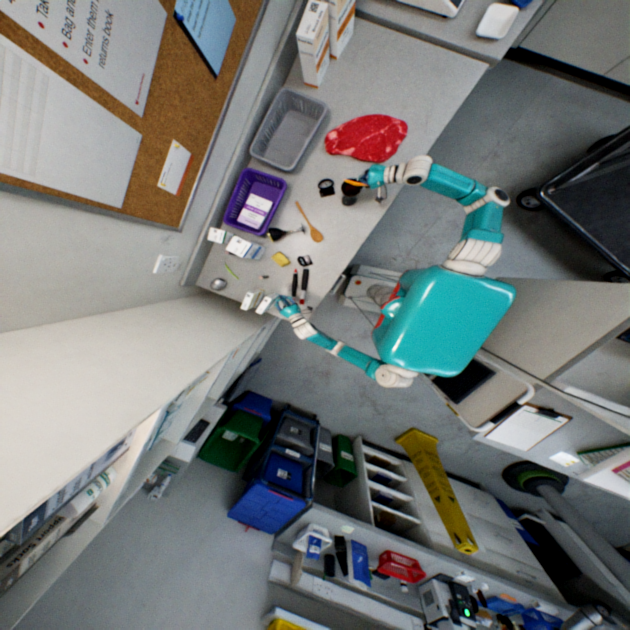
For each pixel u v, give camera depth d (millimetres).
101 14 329
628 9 928
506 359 1186
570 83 1273
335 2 555
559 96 1297
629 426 739
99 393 424
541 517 2250
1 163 332
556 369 954
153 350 602
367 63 698
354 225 855
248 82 639
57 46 312
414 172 612
